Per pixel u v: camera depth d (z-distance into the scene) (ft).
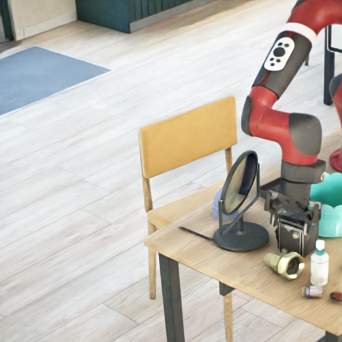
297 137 7.238
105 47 19.316
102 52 19.074
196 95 16.918
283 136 7.308
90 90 17.394
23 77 18.113
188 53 18.754
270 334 10.837
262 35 19.425
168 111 16.385
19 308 11.554
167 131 10.316
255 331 10.903
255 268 8.074
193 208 10.667
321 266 7.663
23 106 16.905
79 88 17.507
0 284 12.033
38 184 14.330
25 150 15.375
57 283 11.990
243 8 21.001
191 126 10.505
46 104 16.952
